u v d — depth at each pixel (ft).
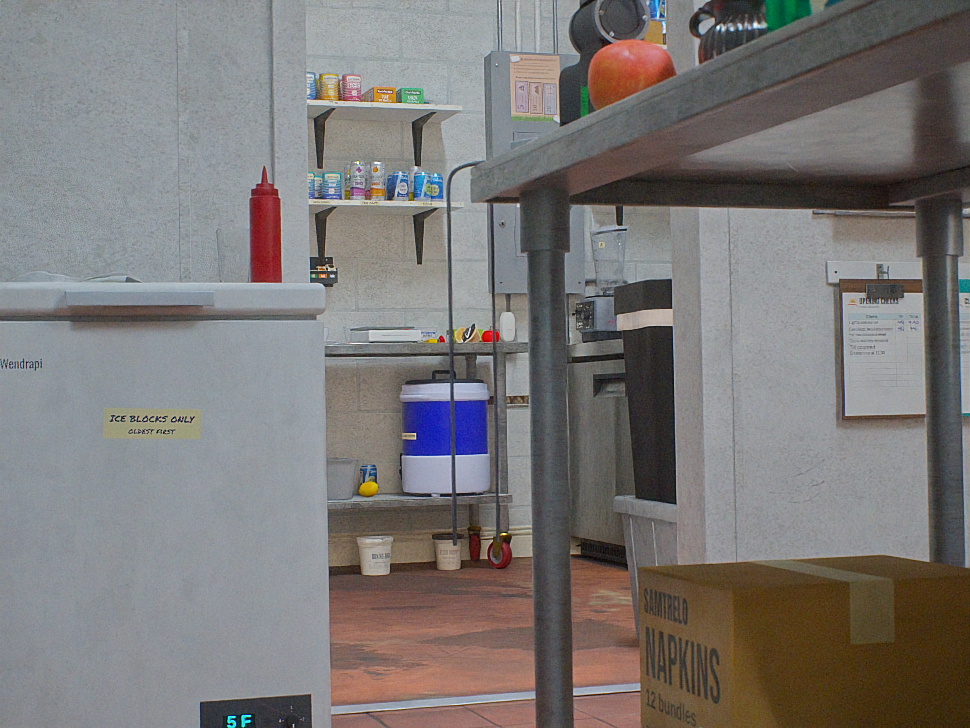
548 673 5.832
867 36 3.502
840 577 5.465
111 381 9.101
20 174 10.788
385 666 13.474
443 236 22.550
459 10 22.701
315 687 9.407
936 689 5.406
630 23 5.741
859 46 3.533
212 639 9.235
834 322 12.601
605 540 21.370
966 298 12.861
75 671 9.002
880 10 3.452
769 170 6.045
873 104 4.699
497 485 6.210
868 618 5.342
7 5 10.788
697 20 5.089
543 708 5.839
